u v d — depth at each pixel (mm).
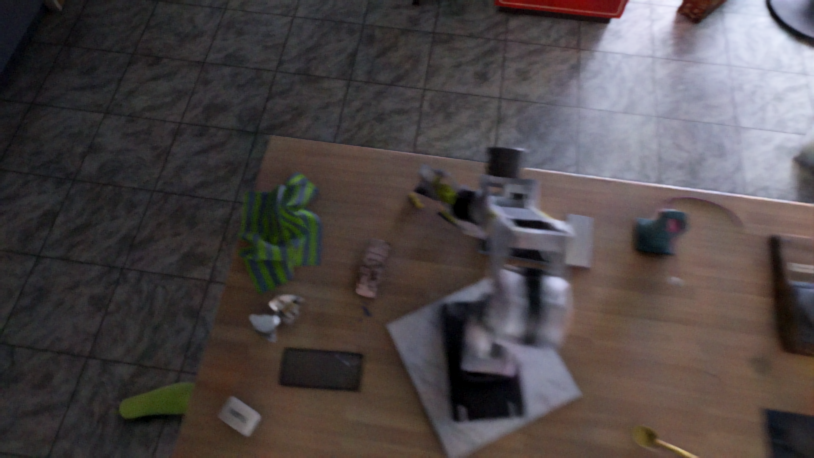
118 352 1827
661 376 932
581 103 2265
